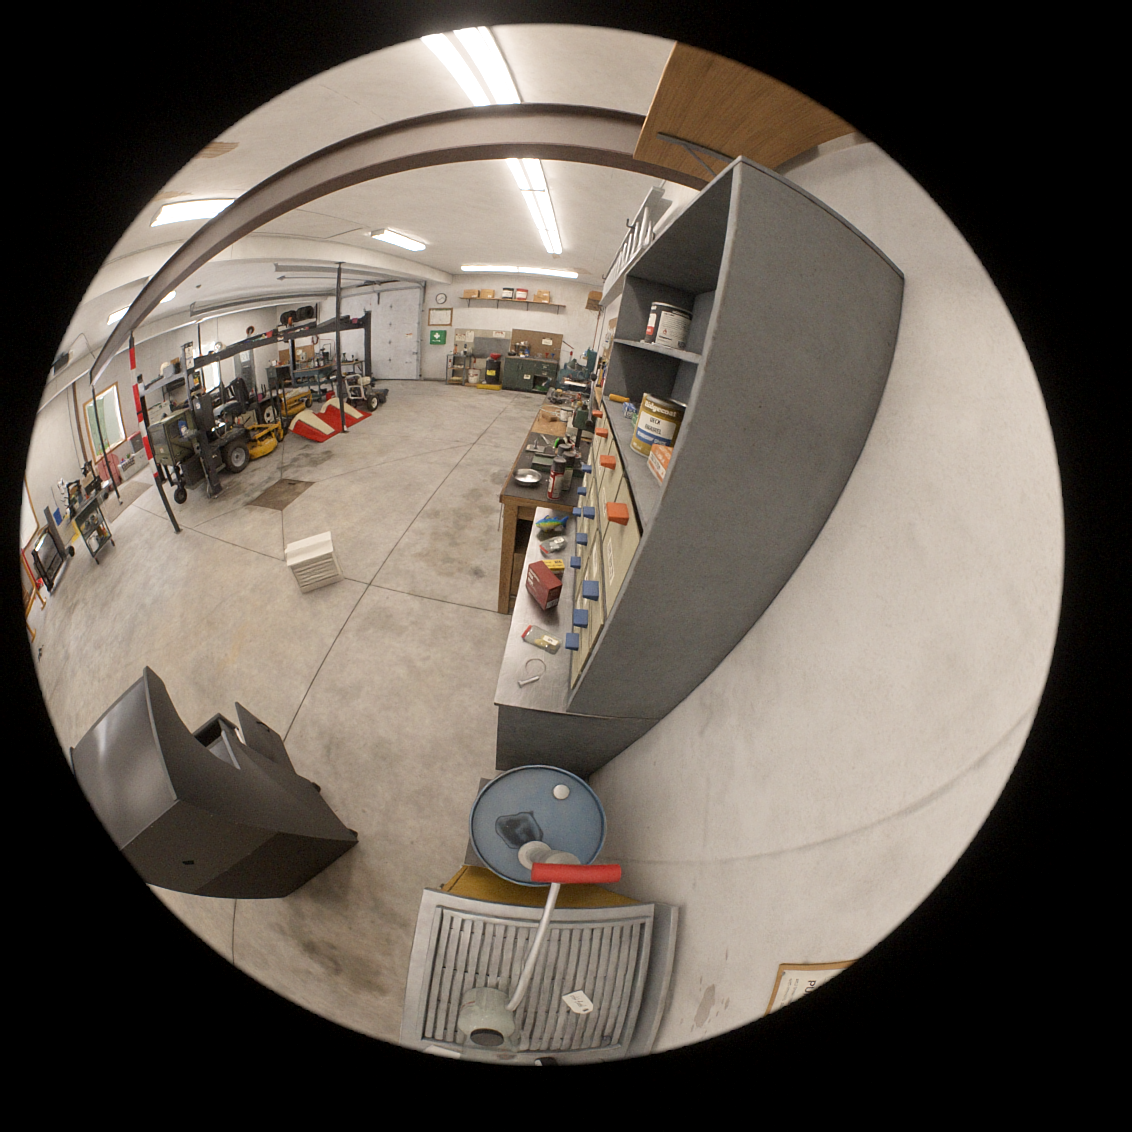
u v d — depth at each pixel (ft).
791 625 1.258
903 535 0.648
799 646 1.162
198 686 3.503
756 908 0.527
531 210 6.140
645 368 3.334
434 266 16.023
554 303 20.895
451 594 7.014
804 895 0.368
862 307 0.511
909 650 0.535
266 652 4.771
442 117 1.090
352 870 2.313
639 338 3.119
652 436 1.915
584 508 2.856
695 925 0.753
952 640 0.347
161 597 4.498
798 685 1.090
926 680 0.416
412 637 5.951
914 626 0.537
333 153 1.165
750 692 1.439
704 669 1.858
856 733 0.653
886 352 0.572
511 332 22.717
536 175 3.852
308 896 1.603
